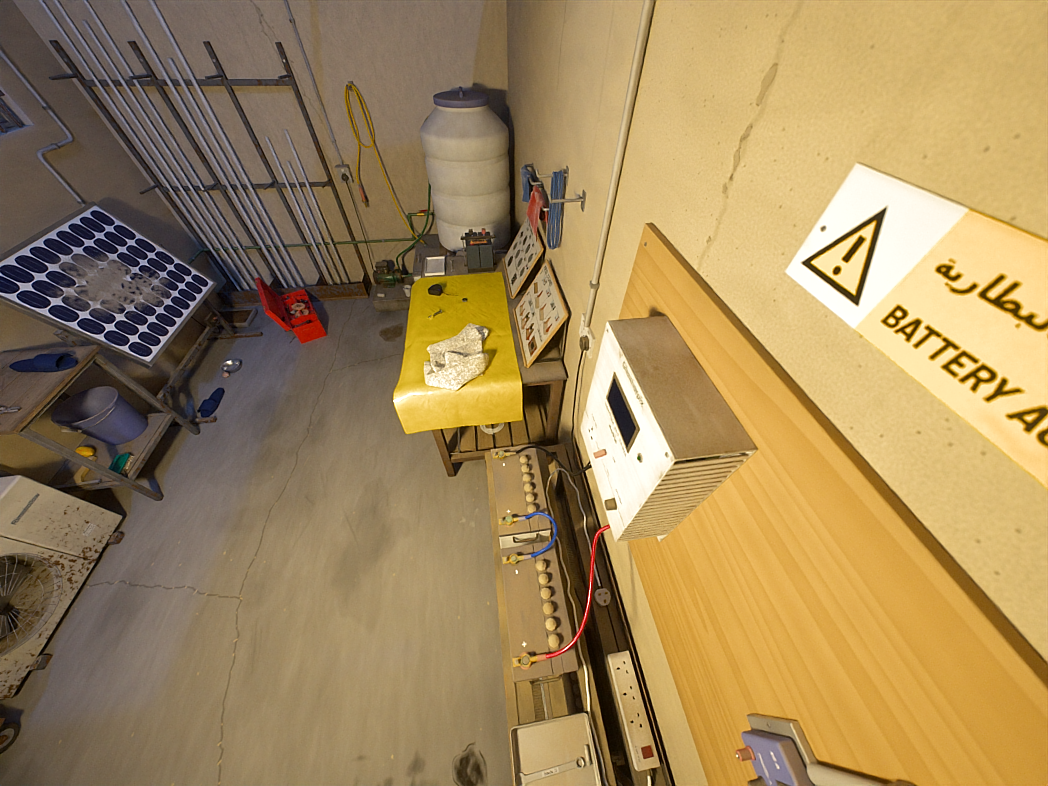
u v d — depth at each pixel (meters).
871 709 0.338
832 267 0.345
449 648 1.541
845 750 0.370
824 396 0.370
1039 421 0.224
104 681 1.450
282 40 2.124
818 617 0.386
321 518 1.911
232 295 3.078
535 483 1.191
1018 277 0.227
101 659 1.497
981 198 0.242
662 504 0.564
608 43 0.795
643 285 0.713
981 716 0.257
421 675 1.478
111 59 2.083
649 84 0.644
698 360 0.555
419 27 2.166
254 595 1.664
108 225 2.047
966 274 0.251
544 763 0.885
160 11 1.973
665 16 0.575
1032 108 0.216
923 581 0.285
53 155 1.987
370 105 2.415
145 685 1.443
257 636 1.558
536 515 1.118
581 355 1.210
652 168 0.664
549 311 1.473
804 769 0.407
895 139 0.286
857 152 0.315
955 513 0.273
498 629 1.590
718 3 0.459
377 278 3.119
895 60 0.281
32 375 1.564
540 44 1.412
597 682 1.354
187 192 2.646
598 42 0.849
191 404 2.420
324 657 1.513
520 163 2.244
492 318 1.777
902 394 0.300
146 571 1.725
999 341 0.238
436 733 1.363
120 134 2.319
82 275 1.844
